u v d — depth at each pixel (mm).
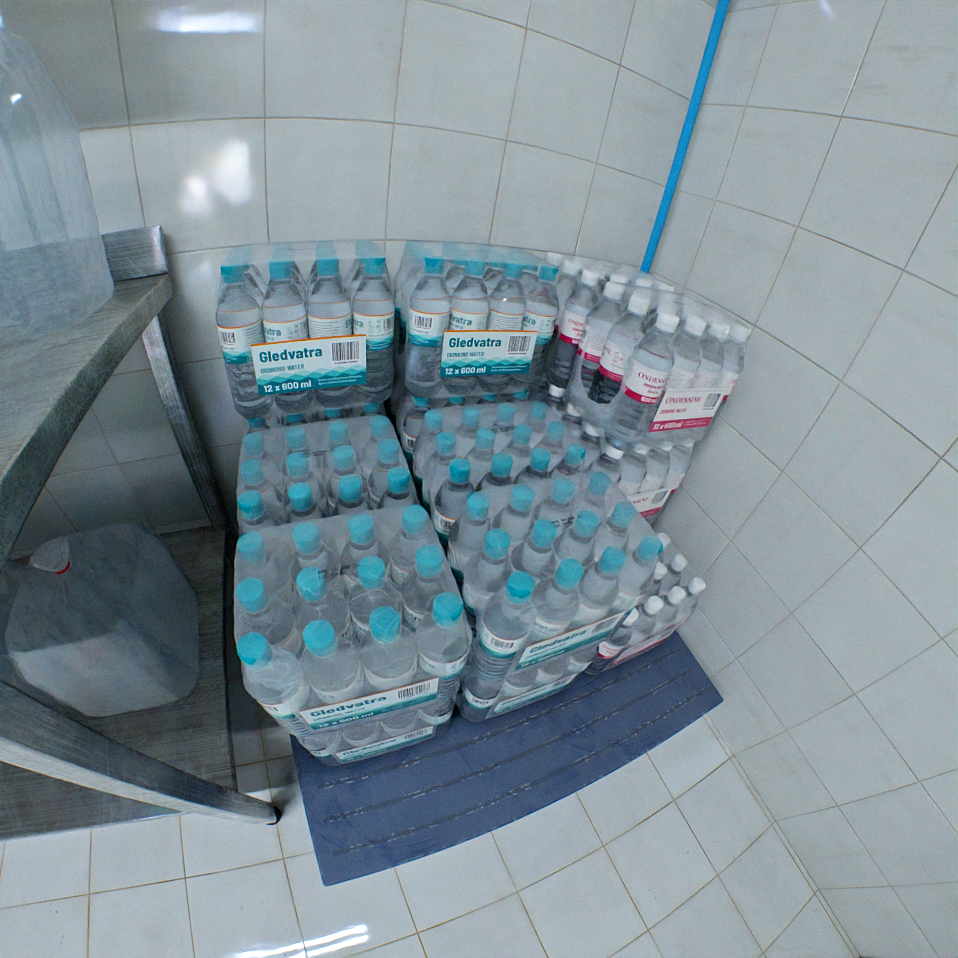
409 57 439
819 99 415
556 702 781
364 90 455
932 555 436
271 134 449
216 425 742
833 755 587
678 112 627
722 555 845
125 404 616
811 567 643
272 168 486
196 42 316
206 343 627
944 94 271
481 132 566
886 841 459
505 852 642
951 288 352
